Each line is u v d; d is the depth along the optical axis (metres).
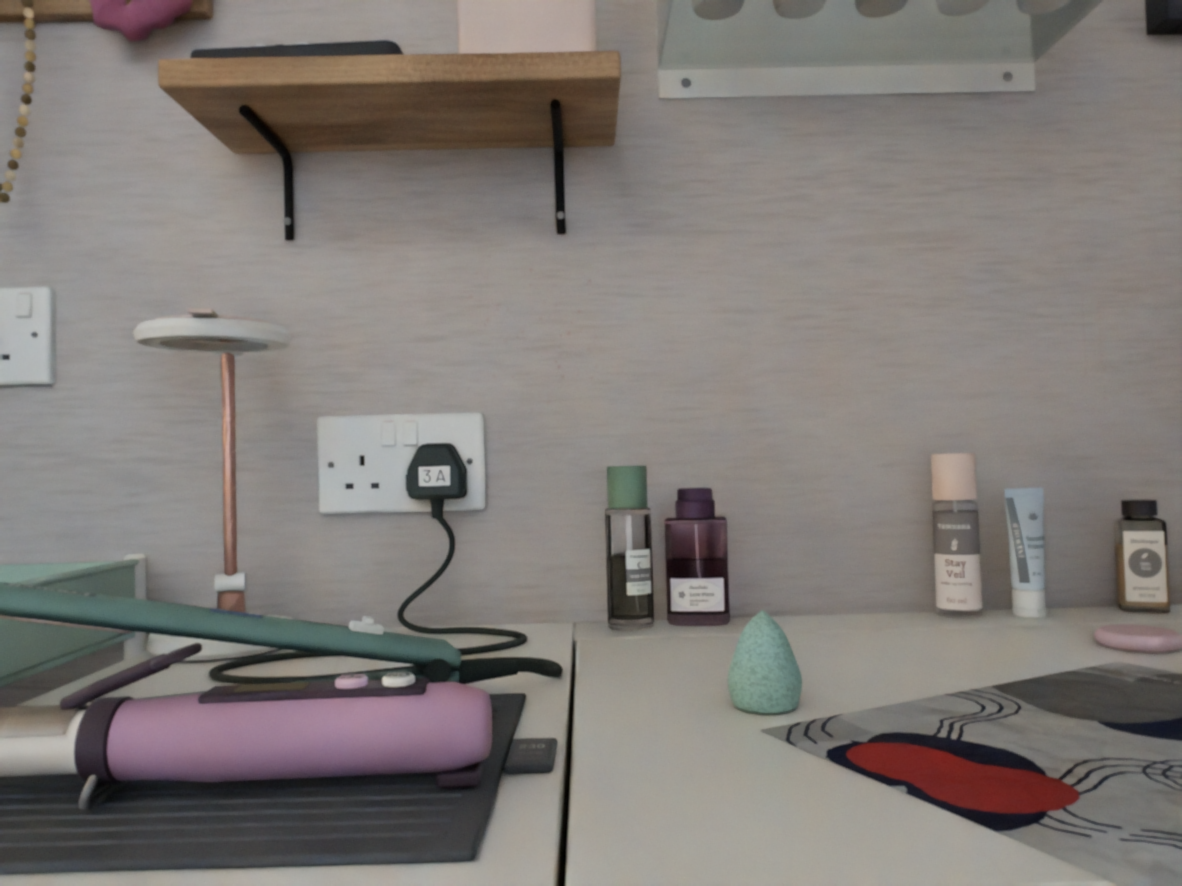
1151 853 0.290
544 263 0.785
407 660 0.488
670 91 0.788
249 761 0.342
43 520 0.771
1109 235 0.794
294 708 0.348
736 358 0.785
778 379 0.785
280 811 0.336
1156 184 0.796
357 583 0.773
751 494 0.781
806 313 0.787
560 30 0.662
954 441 0.786
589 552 0.777
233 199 0.783
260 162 0.784
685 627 0.716
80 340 0.777
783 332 0.787
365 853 0.299
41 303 0.768
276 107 0.686
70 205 0.780
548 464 0.779
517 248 0.785
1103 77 0.799
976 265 0.791
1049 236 0.793
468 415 0.771
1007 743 0.405
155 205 0.782
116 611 0.436
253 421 0.777
